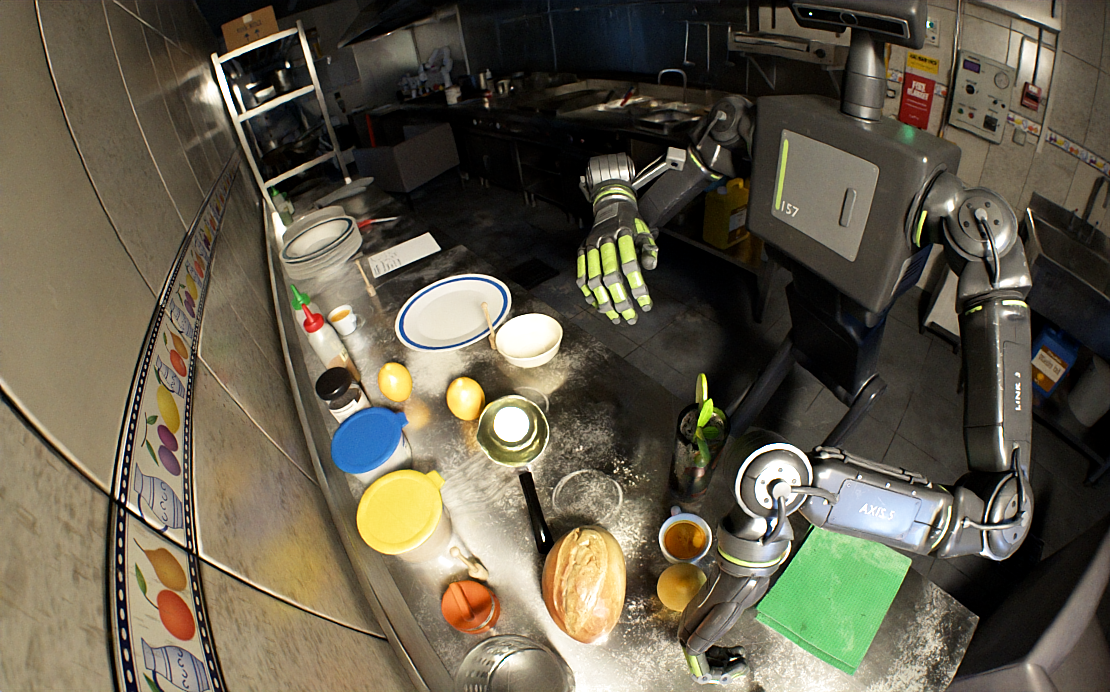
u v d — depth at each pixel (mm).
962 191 306
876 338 640
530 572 477
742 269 2376
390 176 3239
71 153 159
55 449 94
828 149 434
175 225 400
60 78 131
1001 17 772
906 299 1980
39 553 56
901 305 1949
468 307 910
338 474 576
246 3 2735
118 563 101
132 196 278
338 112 5633
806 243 539
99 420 139
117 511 121
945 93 1262
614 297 430
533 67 3748
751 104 576
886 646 304
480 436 529
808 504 273
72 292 145
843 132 402
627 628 407
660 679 352
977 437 273
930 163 318
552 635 410
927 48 1206
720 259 2479
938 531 233
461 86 4527
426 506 481
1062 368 938
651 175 522
